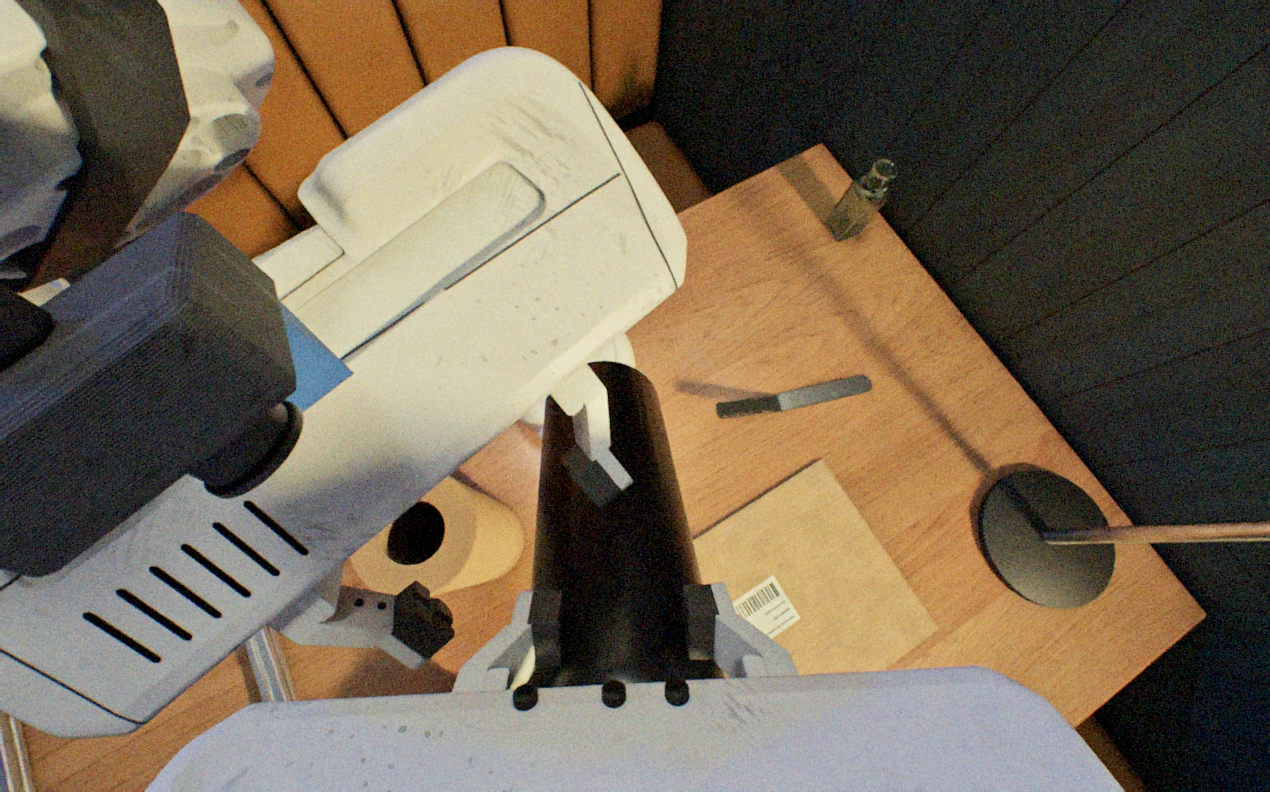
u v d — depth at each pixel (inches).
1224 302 17.15
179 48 3.82
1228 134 15.20
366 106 29.86
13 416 1.99
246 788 4.17
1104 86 17.13
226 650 5.16
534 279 5.28
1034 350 23.93
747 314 25.46
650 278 5.72
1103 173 18.32
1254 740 23.85
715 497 22.88
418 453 5.30
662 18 36.23
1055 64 17.99
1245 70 14.33
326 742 4.53
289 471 4.92
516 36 31.17
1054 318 22.38
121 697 4.89
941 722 4.59
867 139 26.28
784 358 24.91
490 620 21.02
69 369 2.02
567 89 4.71
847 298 26.00
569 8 31.35
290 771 4.30
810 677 5.09
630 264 5.60
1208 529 16.56
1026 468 24.00
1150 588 22.76
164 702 5.08
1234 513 19.97
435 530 17.75
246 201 30.82
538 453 23.01
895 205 26.75
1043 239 21.18
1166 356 19.38
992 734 4.48
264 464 2.98
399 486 5.32
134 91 3.44
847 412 24.31
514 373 5.45
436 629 6.34
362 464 5.13
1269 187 15.01
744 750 4.39
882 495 23.29
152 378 2.14
